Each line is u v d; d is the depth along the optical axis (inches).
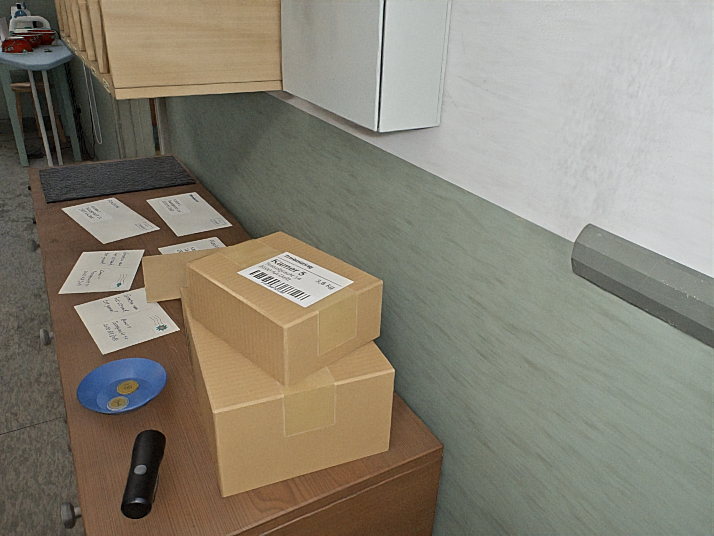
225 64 30.45
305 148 33.52
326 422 22.16
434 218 23.56
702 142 13.48
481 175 20.51
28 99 188.71
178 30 28.64
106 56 31.04
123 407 25.83
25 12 151.44
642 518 17.21
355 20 20.26
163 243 41.85
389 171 25.90
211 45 29.71
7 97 150.98
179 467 23.14
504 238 20.10
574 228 17.31
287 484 22.57
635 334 16.15
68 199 48.61
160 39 28.40
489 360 22.21
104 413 25.77
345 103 22.08
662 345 15.47
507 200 19.60
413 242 25.31
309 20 23.36
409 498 25.18
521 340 20.37
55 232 42.87
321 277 23.07
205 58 29.82
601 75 15.48
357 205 29.24
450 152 21.80
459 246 22.46
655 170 14.65
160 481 22.47
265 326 20.76
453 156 21.69
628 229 15.68
